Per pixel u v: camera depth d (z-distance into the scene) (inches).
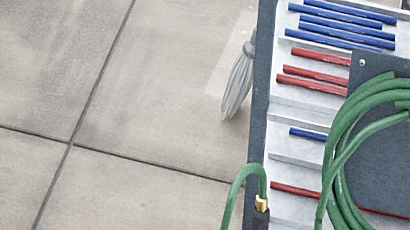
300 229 71.04
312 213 72.31
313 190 73.41
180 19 161.73
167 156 137.23
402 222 72.18
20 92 145.29
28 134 139.16
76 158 135.65
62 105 143.75
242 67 138.99
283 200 73.12
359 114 61.12
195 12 163.50
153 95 146.84
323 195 63.46
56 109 143.00
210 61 153.91
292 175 75.18
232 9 164.87
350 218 65.83
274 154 76.11
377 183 65.72
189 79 150.23
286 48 70.98
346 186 65.76
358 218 66.59
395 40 72.70
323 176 64.17
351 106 61.60
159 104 145.40
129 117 142.79
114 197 130.62
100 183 132.38
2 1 162.43
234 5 165.79
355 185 66.24
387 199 66.15
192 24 160.91
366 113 63.33
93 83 147.99
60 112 142.57
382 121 60.71
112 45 155.53
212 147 139.24
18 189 130.39
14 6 161.56
